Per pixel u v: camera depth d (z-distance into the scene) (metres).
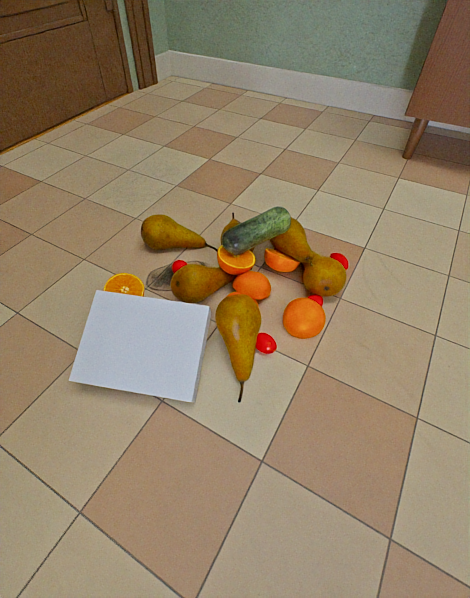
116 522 0.412
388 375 0.538
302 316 0.567
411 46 1.042
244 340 0.521
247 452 0.463
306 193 0.878
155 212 0.828
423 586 0.372
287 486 0.436
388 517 0.413
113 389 0.525
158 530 0.406
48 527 0.409
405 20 1.011
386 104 1.159
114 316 0.519
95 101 1.236
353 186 0.898
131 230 0.783
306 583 0.374
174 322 0.511
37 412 0.502
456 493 0.430
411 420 0.491
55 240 0.761
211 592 0.369
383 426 0.485
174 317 0.514
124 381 0.485
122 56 1.261
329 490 0.433
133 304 0.524
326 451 0.464
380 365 0.549
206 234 0.771
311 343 0.578
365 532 0.404
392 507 0.420
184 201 0.858
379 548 0.394
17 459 0.459
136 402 0.511
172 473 0.447
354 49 1.118
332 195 0.871
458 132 1.105
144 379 0.485
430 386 0.525
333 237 0.761
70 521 0.413
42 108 1.081
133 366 0.492
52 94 1.091
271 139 1.082
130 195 0.878
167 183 0.914
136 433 0.481
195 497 0.429
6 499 0.428
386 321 0.607
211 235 0.769
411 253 0.725
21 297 0.650
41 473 0.448
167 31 1.395
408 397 0.514
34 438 0.477
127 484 0.439
